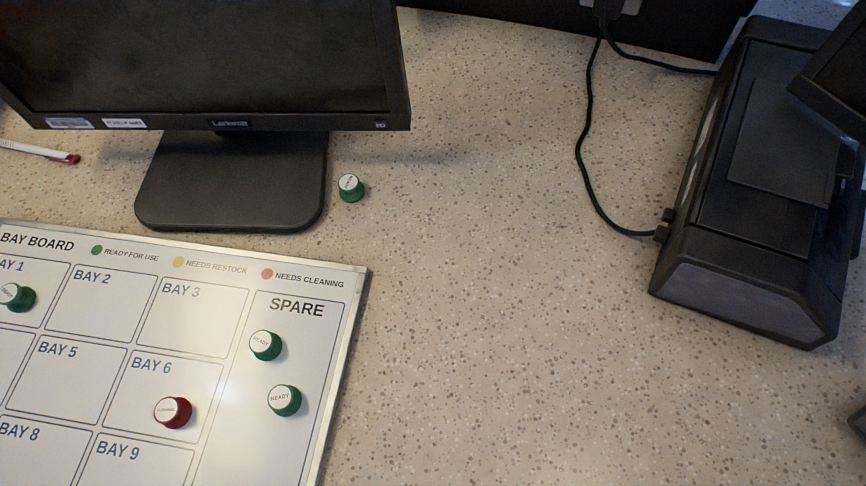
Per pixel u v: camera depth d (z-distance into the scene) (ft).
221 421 1.759
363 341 1.865
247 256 2.004
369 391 1.791
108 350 1.894
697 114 2.149
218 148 2.204
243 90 1.838
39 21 1.650
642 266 1.899
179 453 1.727
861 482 1.571
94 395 1.830
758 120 1.716
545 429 1.697
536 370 1.777
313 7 1.536
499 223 2.016
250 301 1.930
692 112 2.155
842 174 1.626
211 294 1.954
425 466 1.680
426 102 2.286
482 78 2.316
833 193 1.672
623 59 2.297
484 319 1.864
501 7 2.388
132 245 2.067
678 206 1.858
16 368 1.894
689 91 2.200
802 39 1.844
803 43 1.836
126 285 1.997
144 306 1.955
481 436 1.704
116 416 1.794
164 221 2.076
